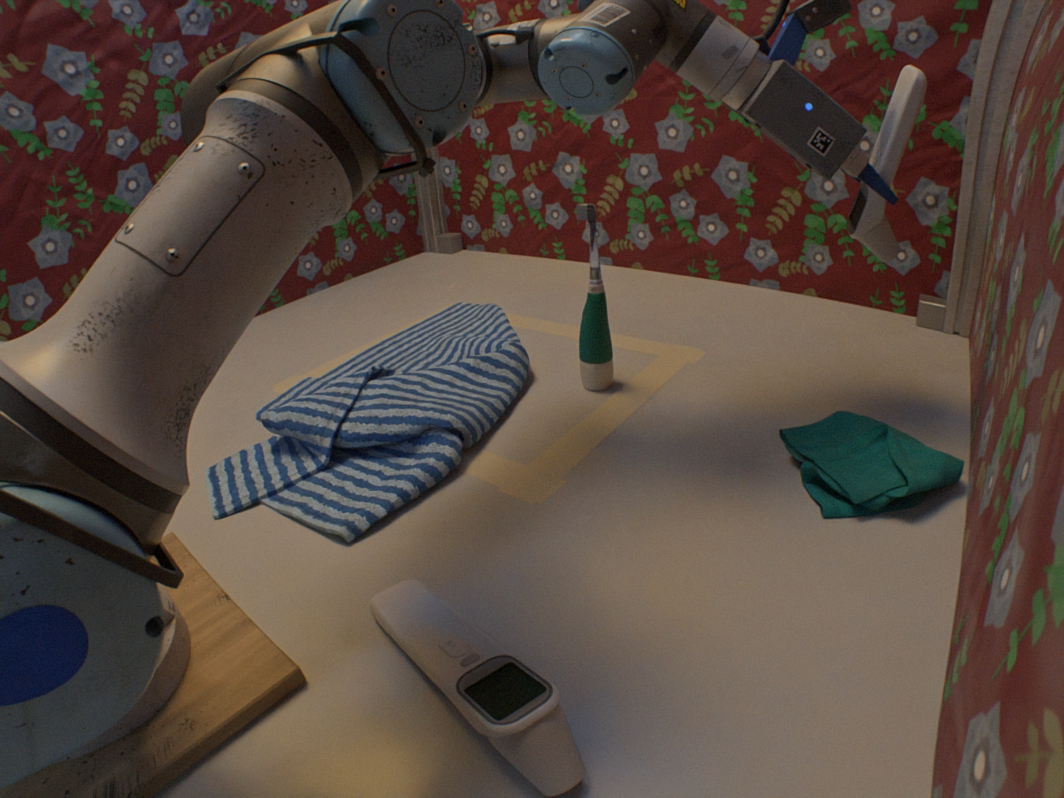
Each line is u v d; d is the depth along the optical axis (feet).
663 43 1.269
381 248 3.696
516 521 1.393
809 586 1.090
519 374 1.950
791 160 2.389
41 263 2.077
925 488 1.181
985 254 1.833
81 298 0.516
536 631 1.086
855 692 0.841
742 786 0.734
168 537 1.332
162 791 0.757
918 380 1.790
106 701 0.463
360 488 1.519
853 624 0.977
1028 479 0.705
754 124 1.437
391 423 1.615
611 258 3.242
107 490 0.478
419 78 0.682
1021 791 0.459
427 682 0.991
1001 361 1.159
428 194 3.735
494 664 0.867
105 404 0.487
